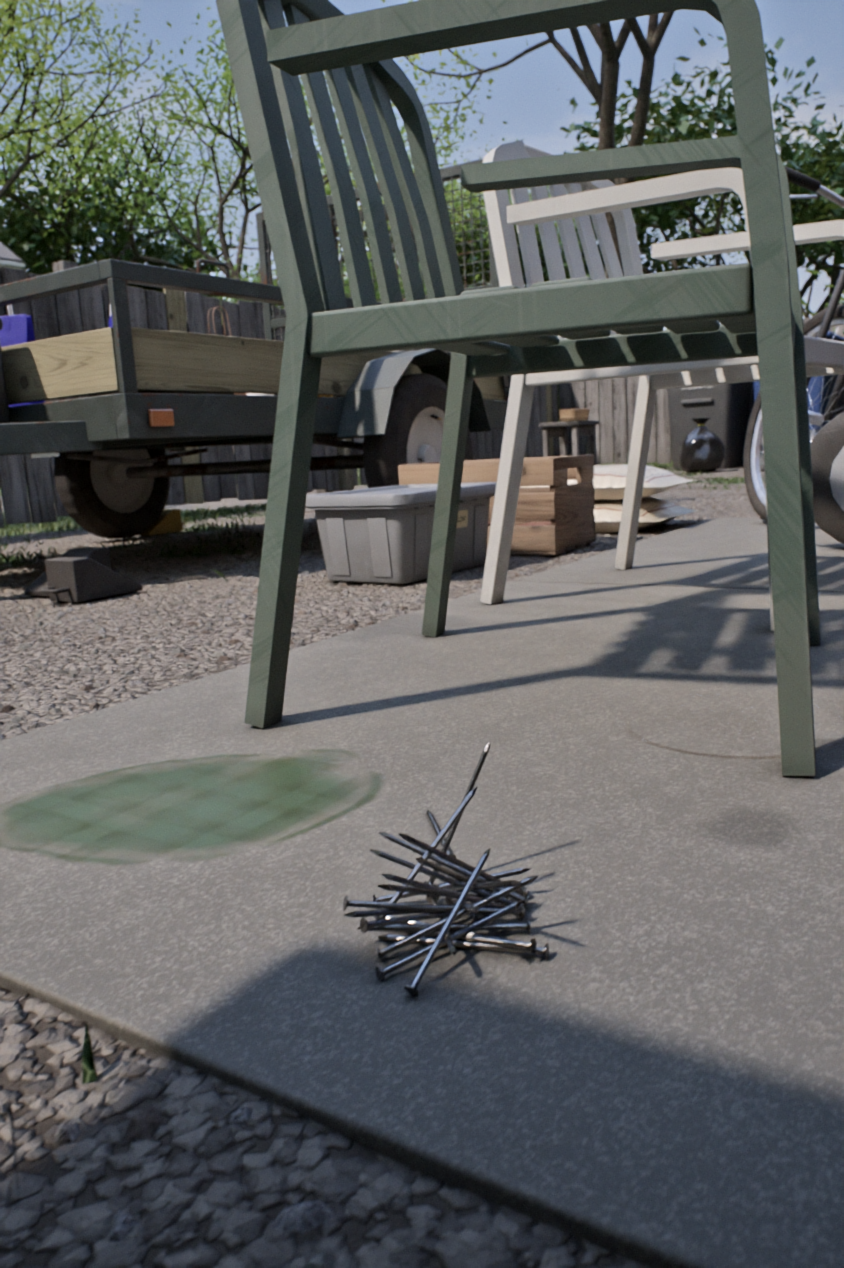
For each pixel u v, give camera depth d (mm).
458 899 543
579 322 828
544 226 1707
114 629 1736
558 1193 365
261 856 693
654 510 2975
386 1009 494
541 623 1524
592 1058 445
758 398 3082
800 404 1198
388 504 2013
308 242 943
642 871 635
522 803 768
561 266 1729
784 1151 380
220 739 988
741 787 775
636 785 793
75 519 3654
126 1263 353
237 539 3533
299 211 935
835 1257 328
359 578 2141
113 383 2150
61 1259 355
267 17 969
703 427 7205
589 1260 345
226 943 570
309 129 1002
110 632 1713
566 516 2513
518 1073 437
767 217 730
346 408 2770
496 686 1143
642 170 1234
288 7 1029
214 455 5462
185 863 687
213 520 4699
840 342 1530
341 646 1429
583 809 748
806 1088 416
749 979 502
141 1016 499
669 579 1914
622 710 1014
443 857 575
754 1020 467
